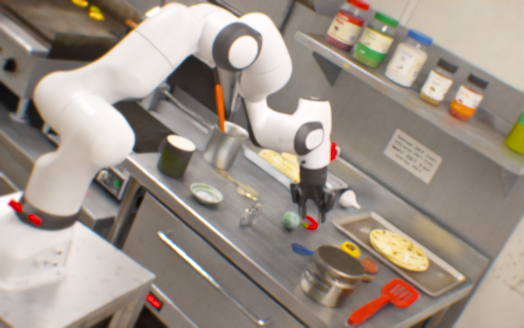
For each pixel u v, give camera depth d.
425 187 2.432
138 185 2.135
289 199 2.315
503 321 2.308
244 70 1.633
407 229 2.425
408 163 2.461
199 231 1.956
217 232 1.922
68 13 2.939
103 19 3.051
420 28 2.420
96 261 1.618
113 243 2.203
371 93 2.529
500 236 2.296
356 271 1.822
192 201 2.018
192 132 2.681
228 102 2.507
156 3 3.082
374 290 2.000
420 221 2.398
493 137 2.161
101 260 1.629
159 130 2.573
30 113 2.650
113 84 1.428
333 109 2.618
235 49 1.455
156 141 2.484
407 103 2.165
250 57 1.484
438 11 2.382
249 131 1.848
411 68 2.250
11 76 2.515
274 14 2.744
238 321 1.927
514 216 2.269
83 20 2.940
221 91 2.328
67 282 1.508
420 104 2.144
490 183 2.307
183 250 2.026
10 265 1.407
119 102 2.650
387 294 1.999
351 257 1.882
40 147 2.451
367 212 2.448
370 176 2.546
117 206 2.316
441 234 2.358
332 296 1.801
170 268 2.057
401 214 2.435
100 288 1.537
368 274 1.997
